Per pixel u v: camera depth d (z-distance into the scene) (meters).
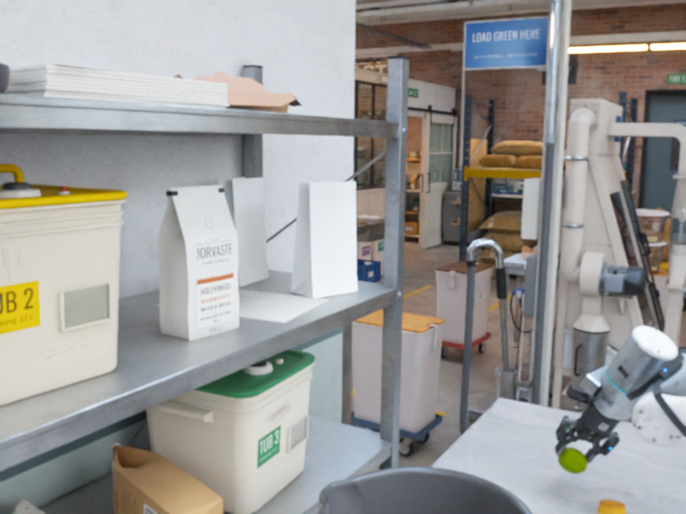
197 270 1.129
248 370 1.355
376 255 8.417
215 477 1.305
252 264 1.630
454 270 5.145
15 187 0.865
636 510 1.539
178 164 1.575
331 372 2.273
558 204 3.171
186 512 1.061
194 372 1.011
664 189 10.286
